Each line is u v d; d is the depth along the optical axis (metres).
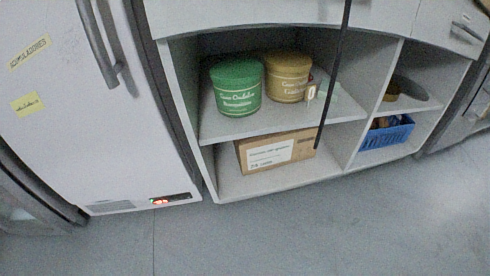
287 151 0.657
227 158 0.741
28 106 0.228
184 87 0.352
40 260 0.456
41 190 0.394
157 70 0.377
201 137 0.432
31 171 0.360
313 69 0.678
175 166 0.502
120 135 0.378
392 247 0.581
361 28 0.288
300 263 0.580
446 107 0.558
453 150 0.908
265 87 0.528
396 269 0.521
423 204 0.685
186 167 0.537
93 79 0.267
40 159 0.332
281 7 0.228
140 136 0.398
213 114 0.489
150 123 0.381
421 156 0.881
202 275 0.551
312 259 0.586
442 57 0.505
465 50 0.325
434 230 0.594
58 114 0.279
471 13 0.229
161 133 0.410
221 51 0.801
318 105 0.514
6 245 0.421
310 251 0.606
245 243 0.633
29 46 0.157
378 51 0.389
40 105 0.244
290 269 0.567
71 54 0.215
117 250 0.578
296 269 0.566
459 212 0.624
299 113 0.488
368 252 0.582
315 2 0.228
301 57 0.475
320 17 0.248
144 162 0.461
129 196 0.555
